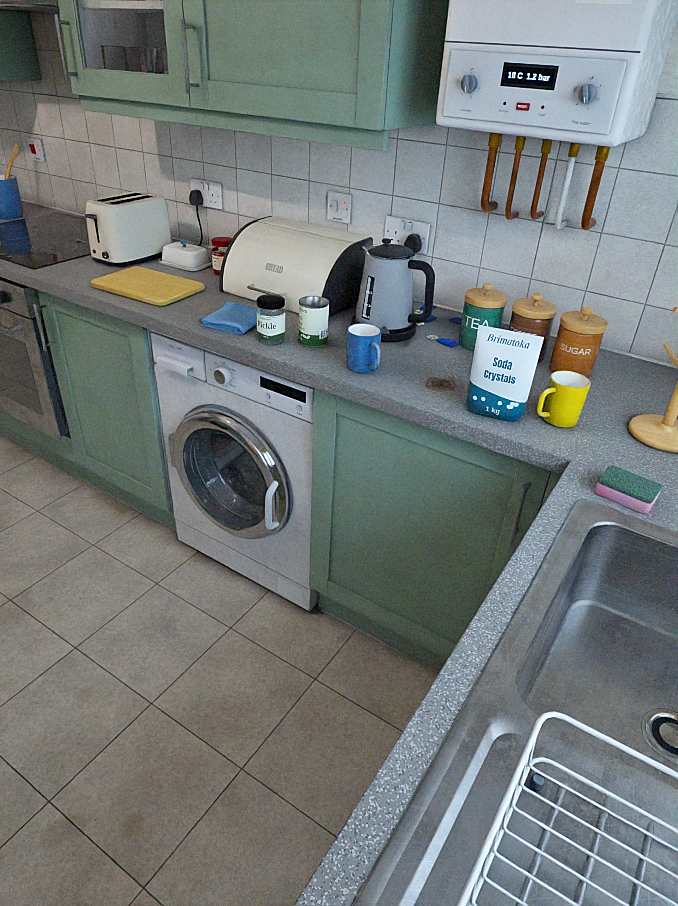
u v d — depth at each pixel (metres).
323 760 1.610
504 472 1.333
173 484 2.112
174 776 1.556
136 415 2.030
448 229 1.751
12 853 1.390
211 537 2.138
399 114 1.457
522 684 0.846
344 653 1.897
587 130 1.199
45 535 2.273
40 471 2.599
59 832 1.432
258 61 1.507
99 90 1.820
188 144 2.121
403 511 1.561
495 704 0.738
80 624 1.941
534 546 0.981
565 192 1.467
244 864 1.396
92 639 1.895
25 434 2.527
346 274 1.749
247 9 1.462
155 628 1.942
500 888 0.564
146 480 2.179
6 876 1.351
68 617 1.962
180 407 1.895
